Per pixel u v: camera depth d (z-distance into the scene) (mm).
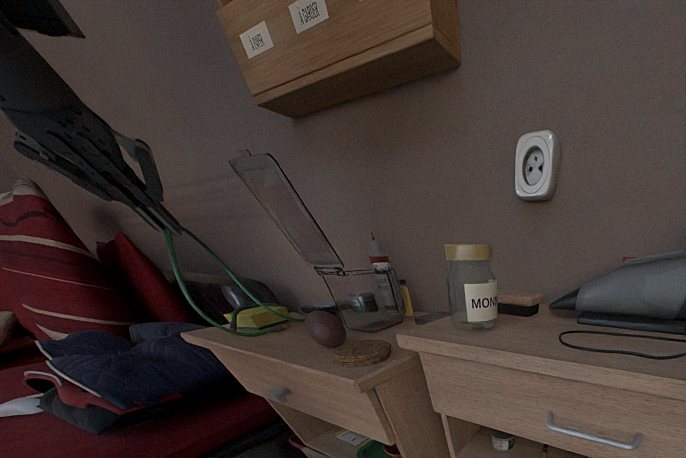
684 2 263
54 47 651
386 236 586
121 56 584
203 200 778
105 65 619
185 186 772
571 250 446
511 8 312
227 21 396
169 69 554
